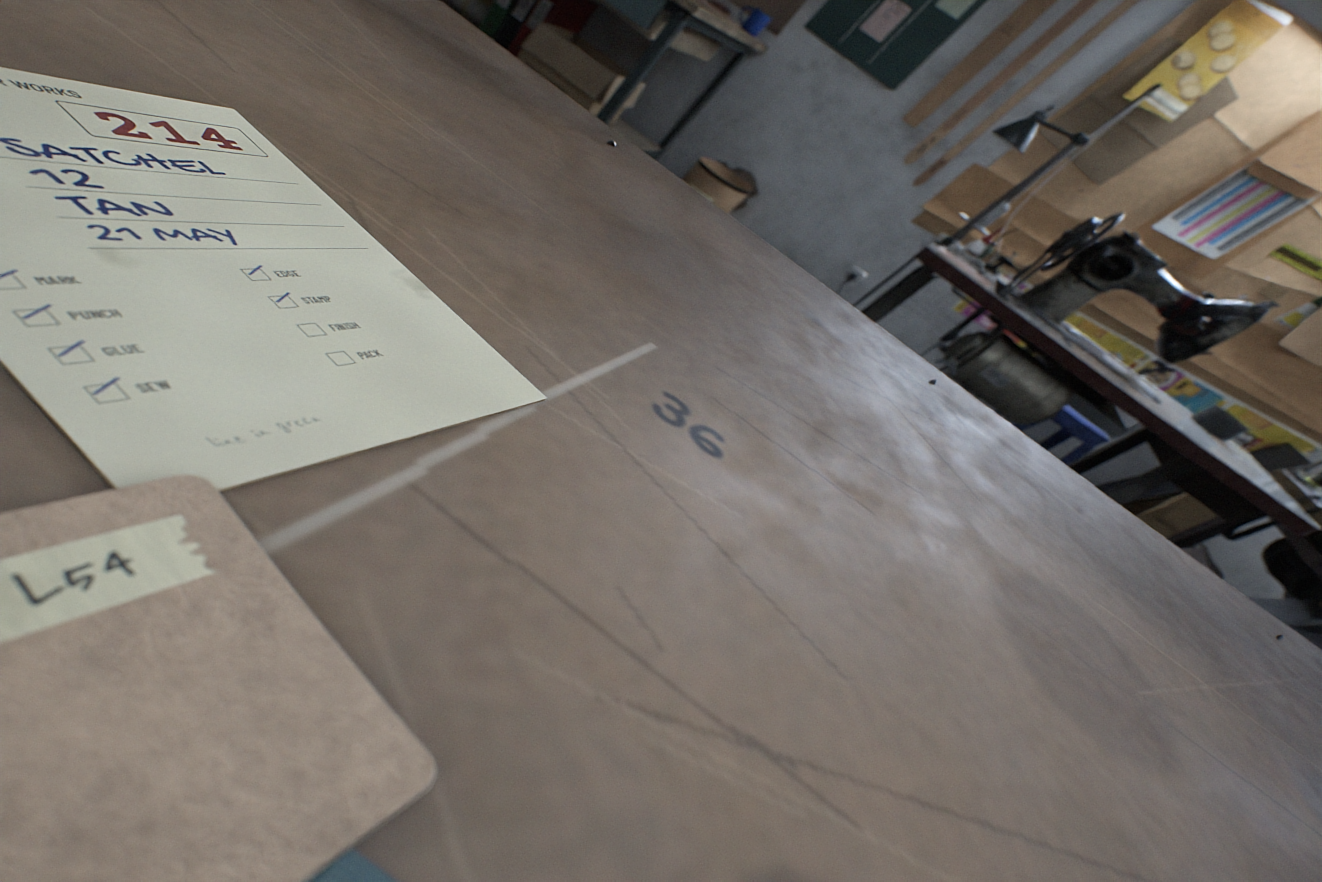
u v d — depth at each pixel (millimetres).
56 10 207
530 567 145
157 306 142
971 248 1838
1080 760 201
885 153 2868
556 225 291
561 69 2625
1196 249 2580
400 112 291
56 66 187
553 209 302
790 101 2922
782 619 177
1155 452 2052
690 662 149
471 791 106
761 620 172
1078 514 381
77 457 112
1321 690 374
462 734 112
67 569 95
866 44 2723
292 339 156
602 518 169
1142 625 308
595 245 297
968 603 237
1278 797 251
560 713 124
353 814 92
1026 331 1690
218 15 266
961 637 217
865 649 186
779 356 315
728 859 120
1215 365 2725
